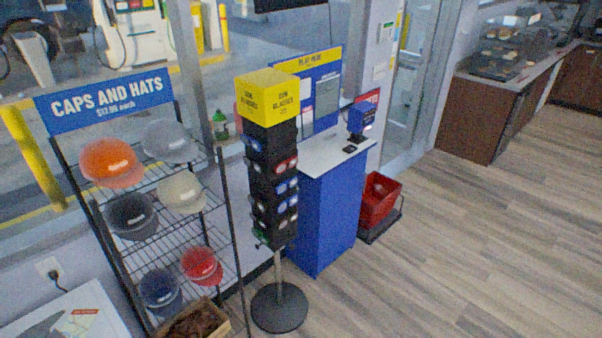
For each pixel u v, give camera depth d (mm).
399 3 2270
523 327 2116
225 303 2064
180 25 1332
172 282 1562
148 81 1269
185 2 1302
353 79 2335
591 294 2318
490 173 3515
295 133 1464
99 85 1157
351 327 2109
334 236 2288
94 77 5501
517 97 3143
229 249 2075
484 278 2422
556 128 4371
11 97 4793
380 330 2094
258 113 1301
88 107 1161
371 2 2061
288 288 2307
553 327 2118
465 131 3605
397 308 2220
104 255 1480
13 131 2507
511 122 3422
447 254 2604
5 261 1230
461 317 2170
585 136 4196
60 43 4967
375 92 2456
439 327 2113
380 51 2350
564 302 2265
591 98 4604
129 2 5387
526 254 2610
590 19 4782
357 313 2188
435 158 3750
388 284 2374
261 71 1382
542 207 3072
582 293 2324
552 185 3349
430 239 2734
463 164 3653
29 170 3505
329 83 2055
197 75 1465
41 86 5154
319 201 1967
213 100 5053
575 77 4636
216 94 5249
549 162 3698
